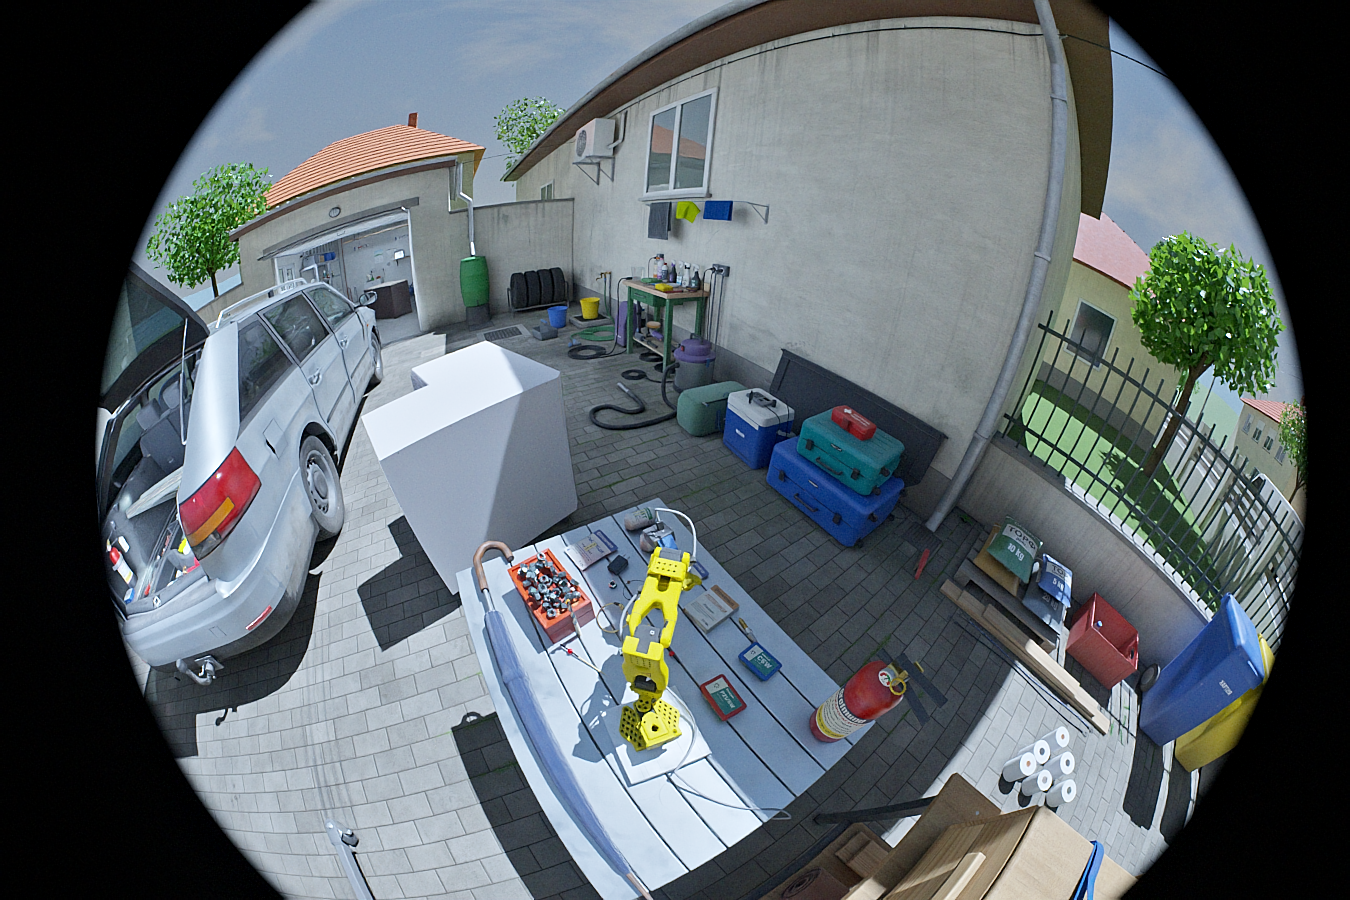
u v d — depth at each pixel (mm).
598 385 3215
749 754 510
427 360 3661
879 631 1448
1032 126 708
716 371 3428
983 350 1492
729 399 2388
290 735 523
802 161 1887
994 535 1722
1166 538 903
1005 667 1209
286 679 709
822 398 2454
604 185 4076
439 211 3817
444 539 1181
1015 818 185
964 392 1659
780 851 702
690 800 434
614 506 1997
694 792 447
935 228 1443
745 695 609
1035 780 645
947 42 708
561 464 1599
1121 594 1158
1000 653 1278
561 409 1475
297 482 1047
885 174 1511
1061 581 1287
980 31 513
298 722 596
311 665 837
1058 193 775
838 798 853
